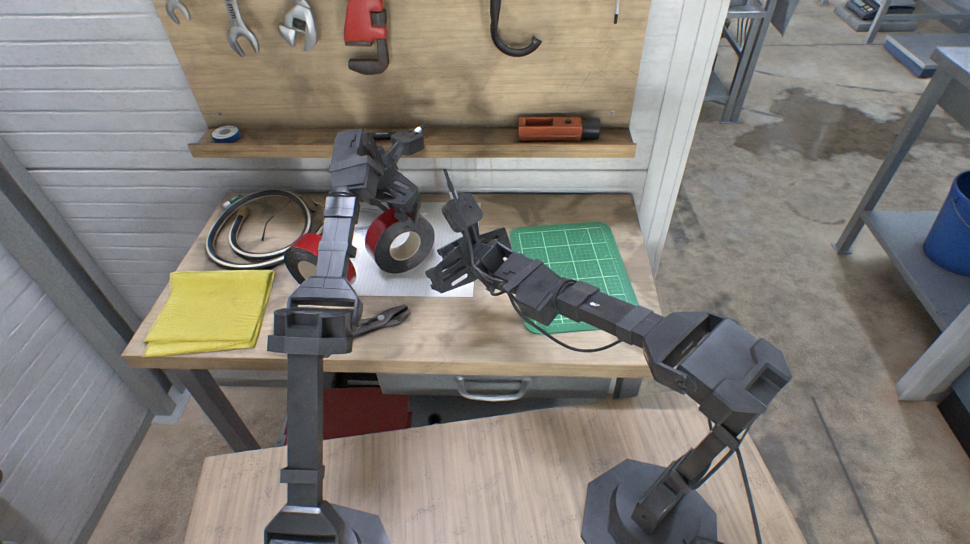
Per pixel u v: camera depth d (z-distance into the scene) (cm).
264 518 87.9
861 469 165.5
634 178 124.0
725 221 250.8
